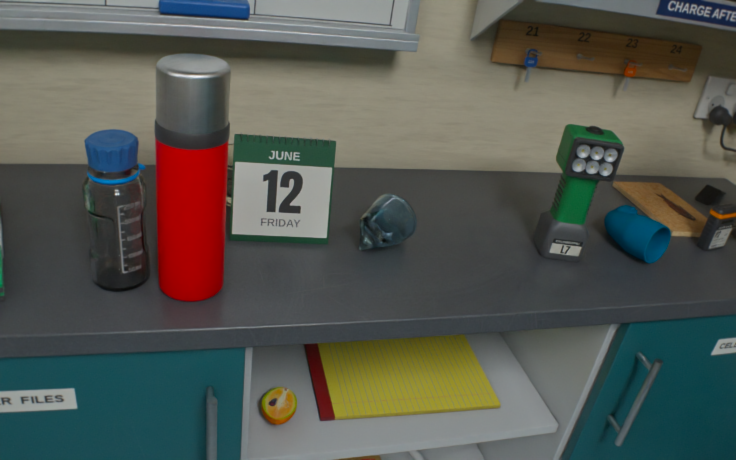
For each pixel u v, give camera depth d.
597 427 0.988
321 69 0.989
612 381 0.935
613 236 0.970
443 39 1.014
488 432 0.990
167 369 0.710
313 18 0.929
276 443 0.912
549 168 1.201
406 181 1.073
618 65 1.105
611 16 1.067
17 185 0.880
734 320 0.941
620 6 0.834
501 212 1.024
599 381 0.943
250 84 0.973
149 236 0.817
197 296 0.710
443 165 1.137
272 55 0.958
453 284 0.824
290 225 0.846
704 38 1.138
